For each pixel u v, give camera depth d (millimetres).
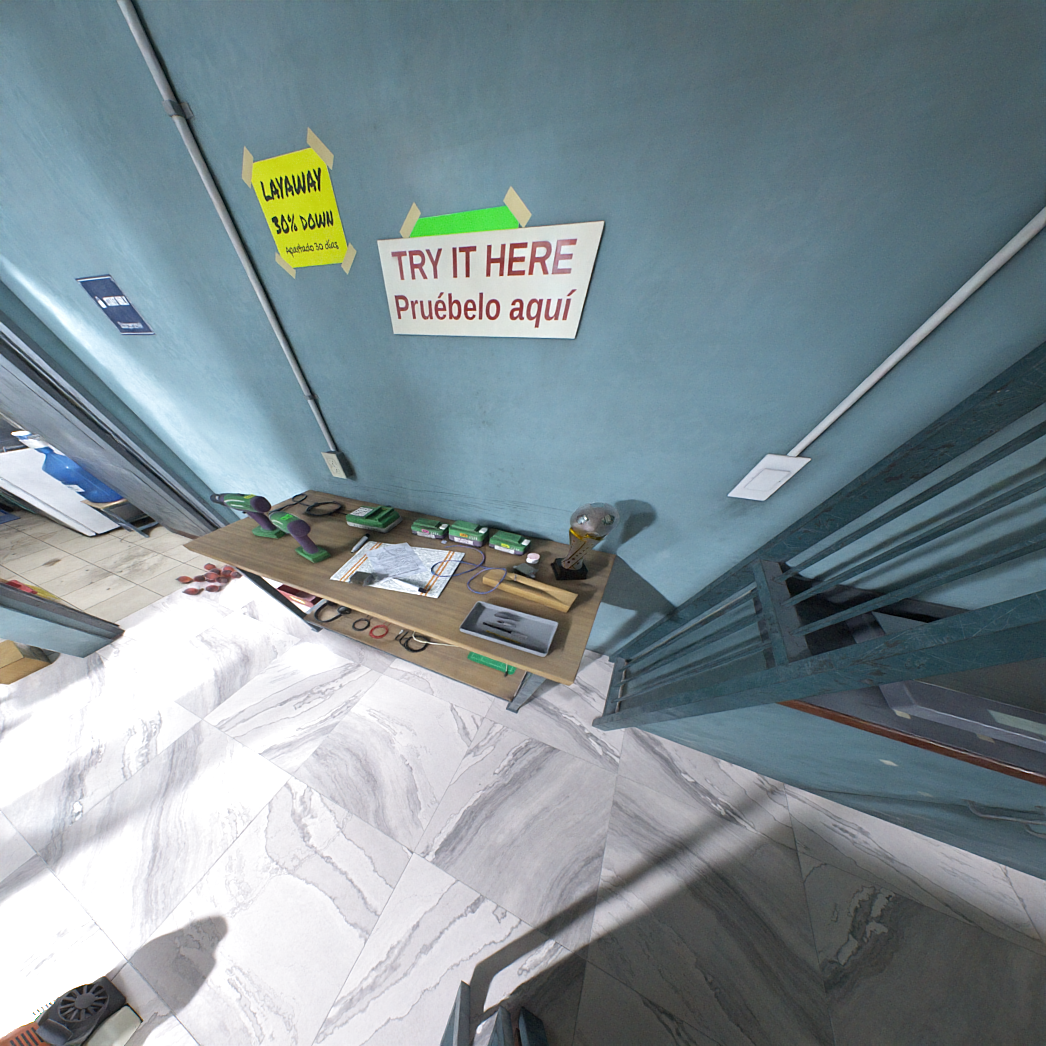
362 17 361
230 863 962
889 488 510
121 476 1777
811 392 475
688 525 751
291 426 1027
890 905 878
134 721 1315
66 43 477
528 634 685
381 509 1060
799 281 394
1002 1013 739
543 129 376
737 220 375
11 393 1384
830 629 691
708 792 1093
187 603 1878
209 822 1042
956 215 322
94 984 755
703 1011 746
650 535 821
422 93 388
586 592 795
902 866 940
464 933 846
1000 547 544
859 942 826
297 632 1689
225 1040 723
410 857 969
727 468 611
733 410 531
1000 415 401
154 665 1533
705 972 791
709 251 403
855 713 543
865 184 327
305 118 444
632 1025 732
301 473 1247
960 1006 747
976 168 300
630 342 509
